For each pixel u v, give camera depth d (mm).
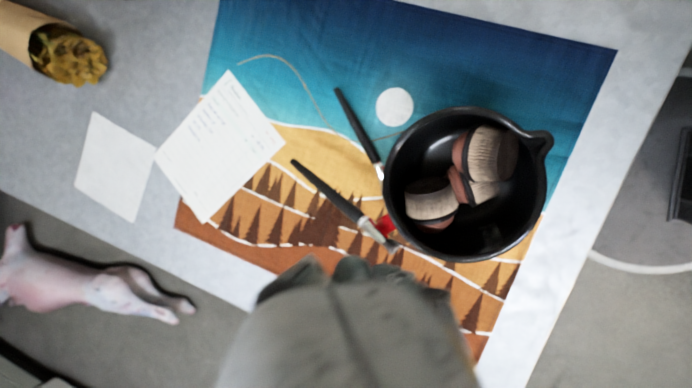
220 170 621
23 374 2023
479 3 474
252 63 580
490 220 493
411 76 509
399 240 543
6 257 1895
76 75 632
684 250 952
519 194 469
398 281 180
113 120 679
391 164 401
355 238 564
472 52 482
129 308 1666
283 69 565
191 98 623
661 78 427
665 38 422
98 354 2006
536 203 362
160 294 1765
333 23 533
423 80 505
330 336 83
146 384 1927
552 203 477
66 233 1966
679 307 1176
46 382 2092
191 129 627
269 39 566
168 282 1799
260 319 93
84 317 2004
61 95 709
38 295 1793
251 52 578
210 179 629
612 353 1249
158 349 1872
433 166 513
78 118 704
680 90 914
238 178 612
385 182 404
